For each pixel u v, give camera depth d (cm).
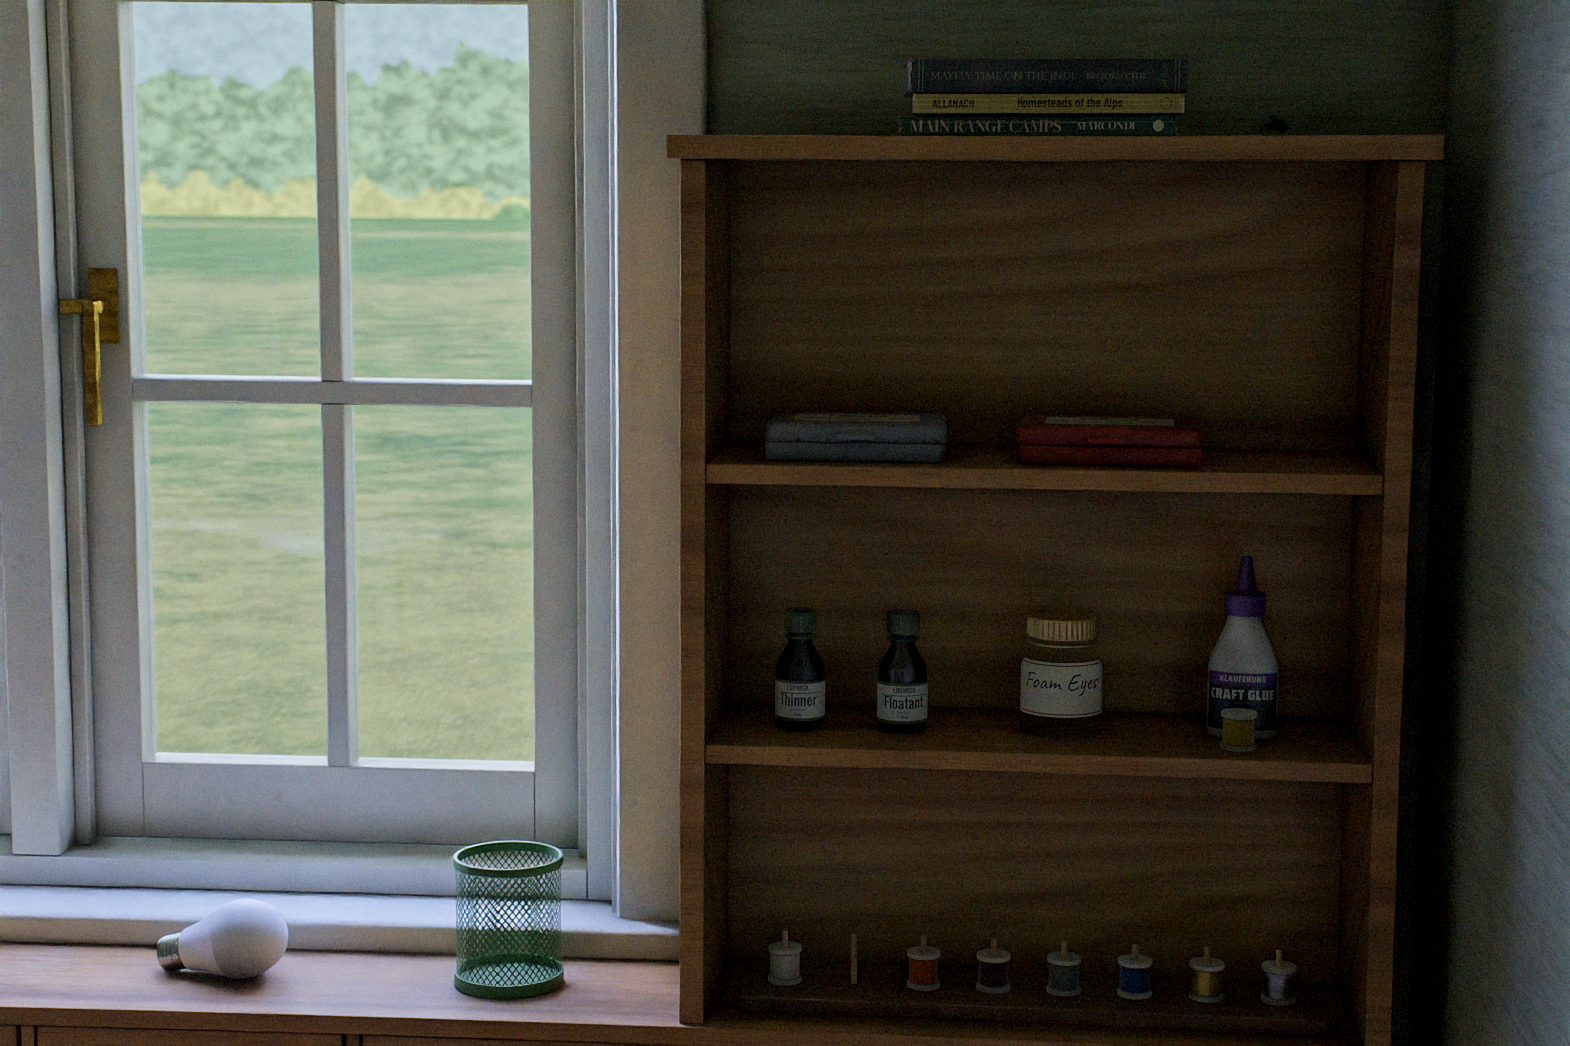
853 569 191.6
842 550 191.5
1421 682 192.0
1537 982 149.6
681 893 180.4
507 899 186.0
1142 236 186.2
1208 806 191.5
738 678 193.6
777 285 189.3
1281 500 187.9
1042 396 188.5
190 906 202.1
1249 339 186.5
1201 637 189.8
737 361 190.3
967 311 188.2
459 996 187.6
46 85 202.0
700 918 180.5
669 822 197.5
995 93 171.9
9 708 206.3
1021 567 190.4
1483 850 166.6
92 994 188.3
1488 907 164.7
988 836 193.4
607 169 195.6
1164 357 187.2
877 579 191.6
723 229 184.4
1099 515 189.3
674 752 196.7
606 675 201.1
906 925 195.0
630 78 189.9
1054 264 187.1
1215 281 186.1
